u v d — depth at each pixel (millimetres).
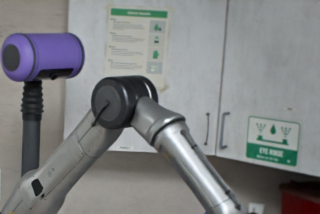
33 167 2479
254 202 3310
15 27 3175
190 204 3315
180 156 1816
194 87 2921
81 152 2035
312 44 2648
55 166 2105
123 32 2882
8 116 3249
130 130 2956
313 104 2672
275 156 2791
